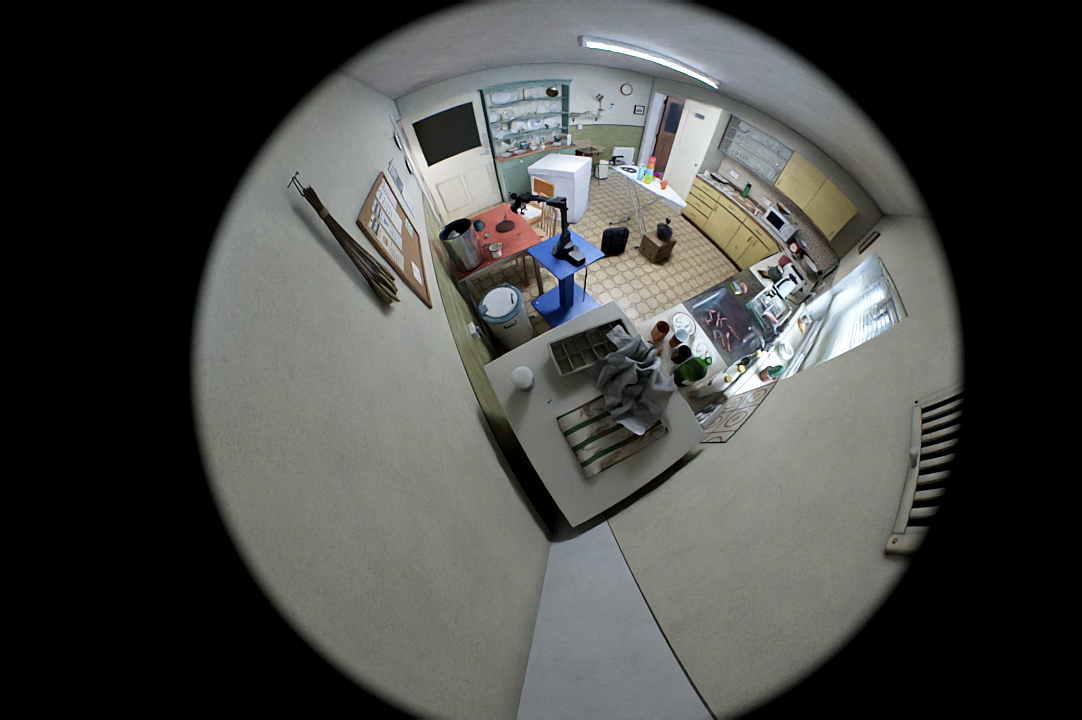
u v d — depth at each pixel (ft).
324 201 0.445
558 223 8.797
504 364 2.182
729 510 0.917
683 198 8.536
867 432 0.393
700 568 0.643
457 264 4.489
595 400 2.083
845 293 2.129
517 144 6.867
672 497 1.537
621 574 0.913
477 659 0.233
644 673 0.194
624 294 7.571
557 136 6.994
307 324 0.421
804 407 1.136
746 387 3.034
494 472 1.786
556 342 2.184
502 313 4.925
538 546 1.527
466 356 3.020
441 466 1.078
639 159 10.247
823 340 1.980
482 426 2.196
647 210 9.509
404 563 0.405
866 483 0.246
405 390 1.104
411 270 1.927
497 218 5.495
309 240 0.395
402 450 0.817
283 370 0.269
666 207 9.787
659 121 7.247
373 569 0.273
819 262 4.974
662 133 8.141
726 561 0.581
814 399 1.079
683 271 8.124
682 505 1.324
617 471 1.895
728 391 3.009
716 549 0.700
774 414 1.485
